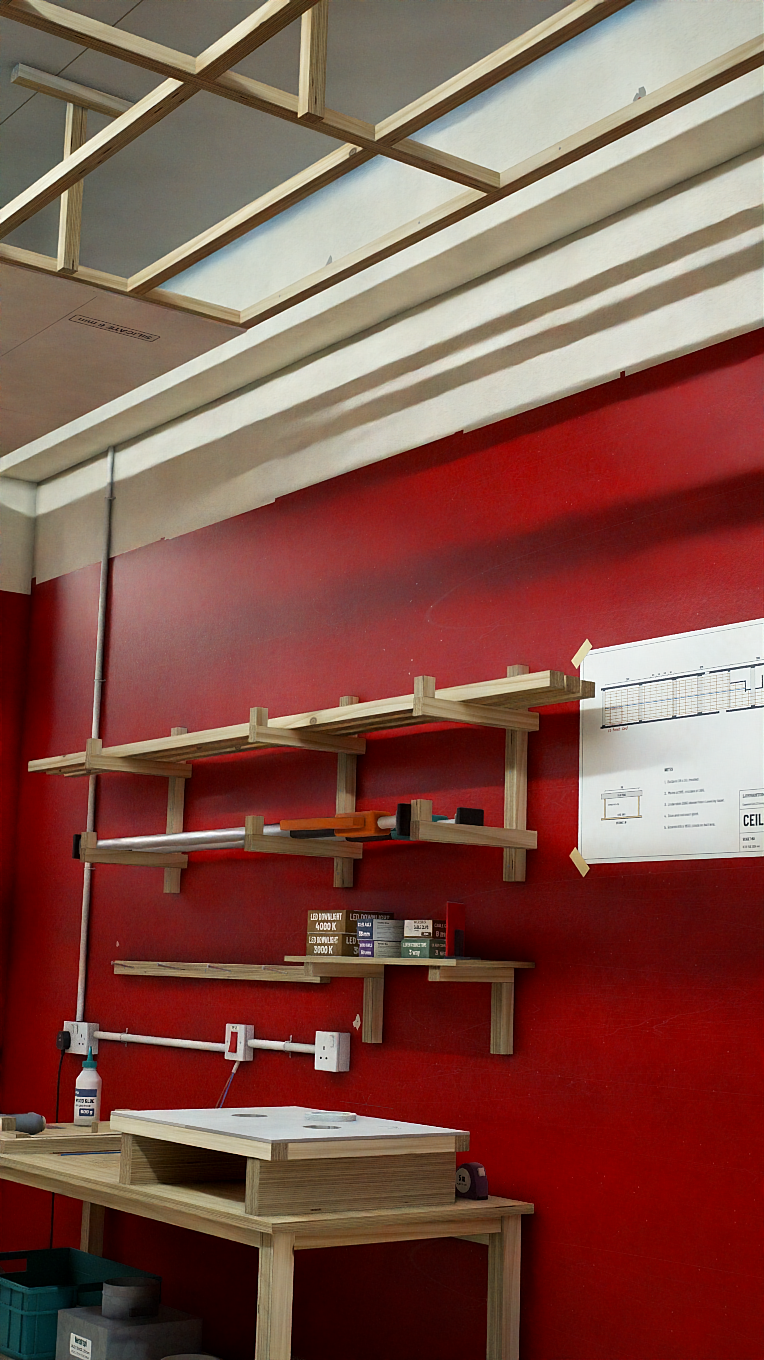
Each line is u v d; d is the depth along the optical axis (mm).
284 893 4227
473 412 3844
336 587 4200
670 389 3352
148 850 4612
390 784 3932
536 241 3684
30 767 4949
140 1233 4591
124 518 5145
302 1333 3959
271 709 4371
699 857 3150
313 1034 4061
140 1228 4594
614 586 3414
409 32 3481
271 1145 3072
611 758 3363
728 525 3189
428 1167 3312
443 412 3933
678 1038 3142
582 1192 3292
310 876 4146
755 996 3009
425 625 3895
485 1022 3574
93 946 4990
